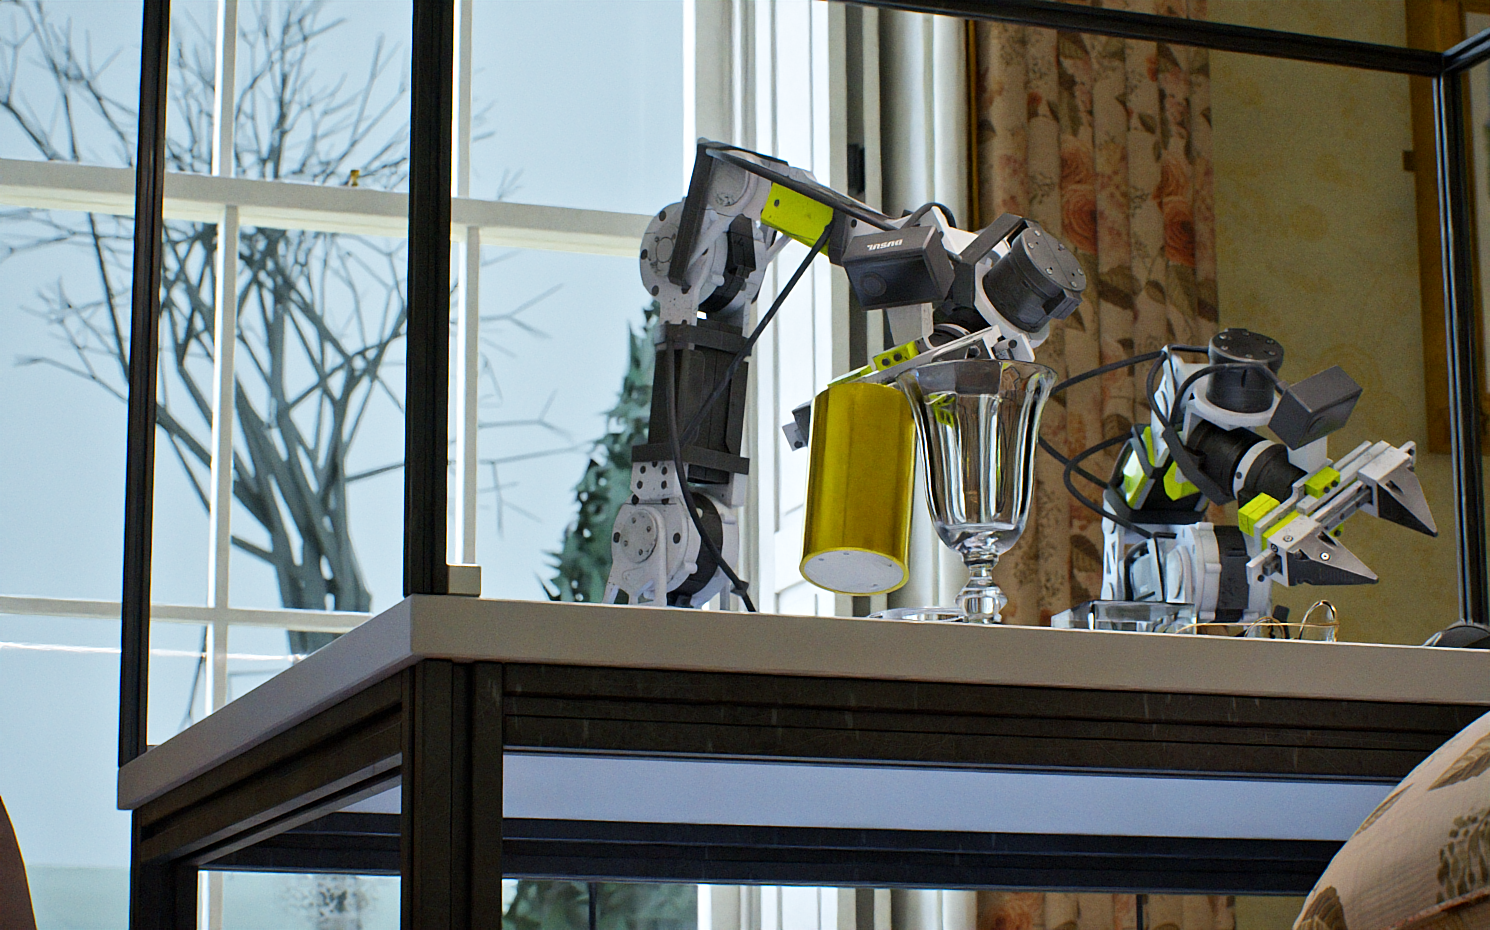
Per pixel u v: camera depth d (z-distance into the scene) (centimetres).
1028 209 429.7
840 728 192.3
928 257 240.9
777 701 191.1
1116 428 428.5
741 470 273.0
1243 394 282.0
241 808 225.8
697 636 189.1
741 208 267.6
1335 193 467.5
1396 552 459.9
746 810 265.8
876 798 257.6
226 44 468.1
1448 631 243.4
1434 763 169.7
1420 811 165.9
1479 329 468.0
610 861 272.6
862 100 454.8
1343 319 464.1
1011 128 429.6
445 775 183.5
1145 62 440.5
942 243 243.4
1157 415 288.0
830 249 259.3
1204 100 445.0
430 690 184.1
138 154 274.9
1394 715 205.0
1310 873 294.8
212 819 234.5
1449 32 476.2
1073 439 426.1
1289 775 202.6
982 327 251.0
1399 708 205.3
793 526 454.4
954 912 409.9
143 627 266.4
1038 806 264.5
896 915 437.0
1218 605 285.3
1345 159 469.2
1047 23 306.3
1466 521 311.5
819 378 448.7
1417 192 471.5
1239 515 278.4
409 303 188.3
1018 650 195.9
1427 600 460.2
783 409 461.8
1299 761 202.1
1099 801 261.2
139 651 266.2
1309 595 454.0
